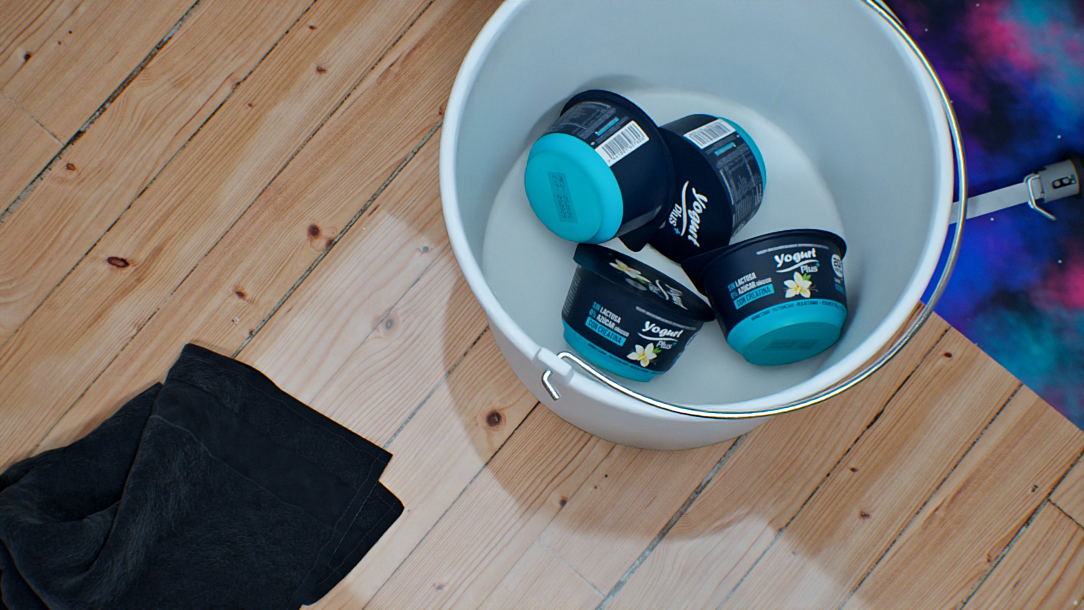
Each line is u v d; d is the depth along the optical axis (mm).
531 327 1906
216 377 1879
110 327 1903
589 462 1892
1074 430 1906
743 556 1881
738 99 1929
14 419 1888
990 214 1935
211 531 1855
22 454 1883
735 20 1801
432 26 1955
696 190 1846
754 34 1813
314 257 1917
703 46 1856
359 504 1874
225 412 1874
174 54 1946
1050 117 1951
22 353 1898
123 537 1816
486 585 1872
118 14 1951
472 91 1676
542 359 1598
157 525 1841
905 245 1725
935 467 1898
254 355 1902
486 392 1900
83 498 1856
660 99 1941
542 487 1888
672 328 1824
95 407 1891
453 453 1891
